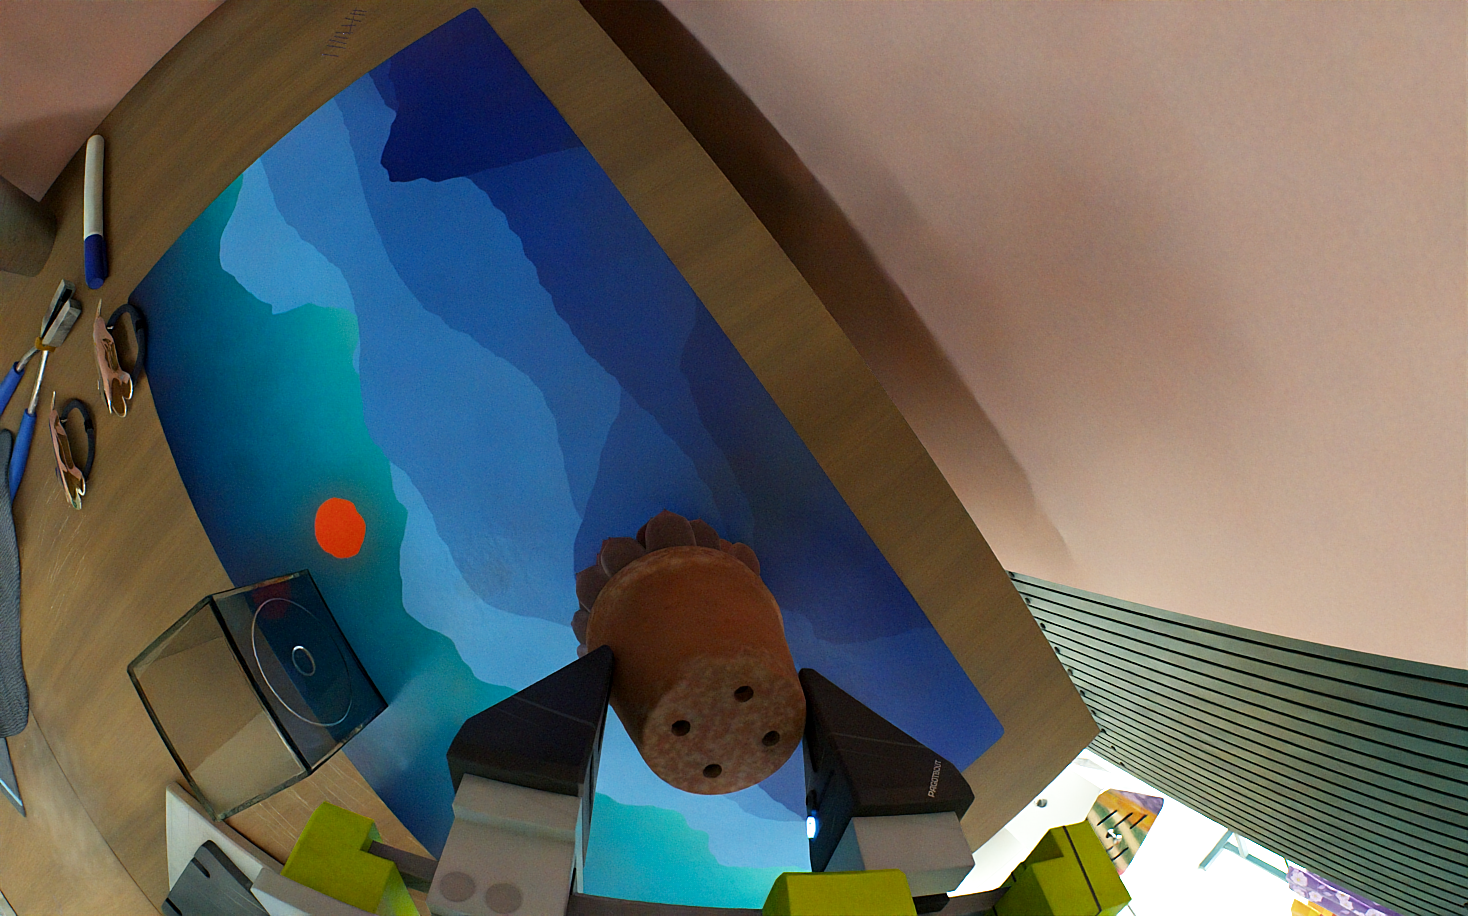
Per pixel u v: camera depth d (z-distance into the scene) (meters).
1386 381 0.122
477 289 0.246
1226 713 0.347
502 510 0.239
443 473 0.236
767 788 0.245
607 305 0.254
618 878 0.228
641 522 0.248
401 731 0.220
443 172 0.247
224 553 0.211
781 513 0.258
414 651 0.226
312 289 0.232
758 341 0.265
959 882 0.085
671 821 0.236
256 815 0.196
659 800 0.237
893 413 0.272
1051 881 0.078
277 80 0.235
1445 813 0.120
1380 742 0.186
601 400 0.251
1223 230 0.162
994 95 0.219
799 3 0.278
